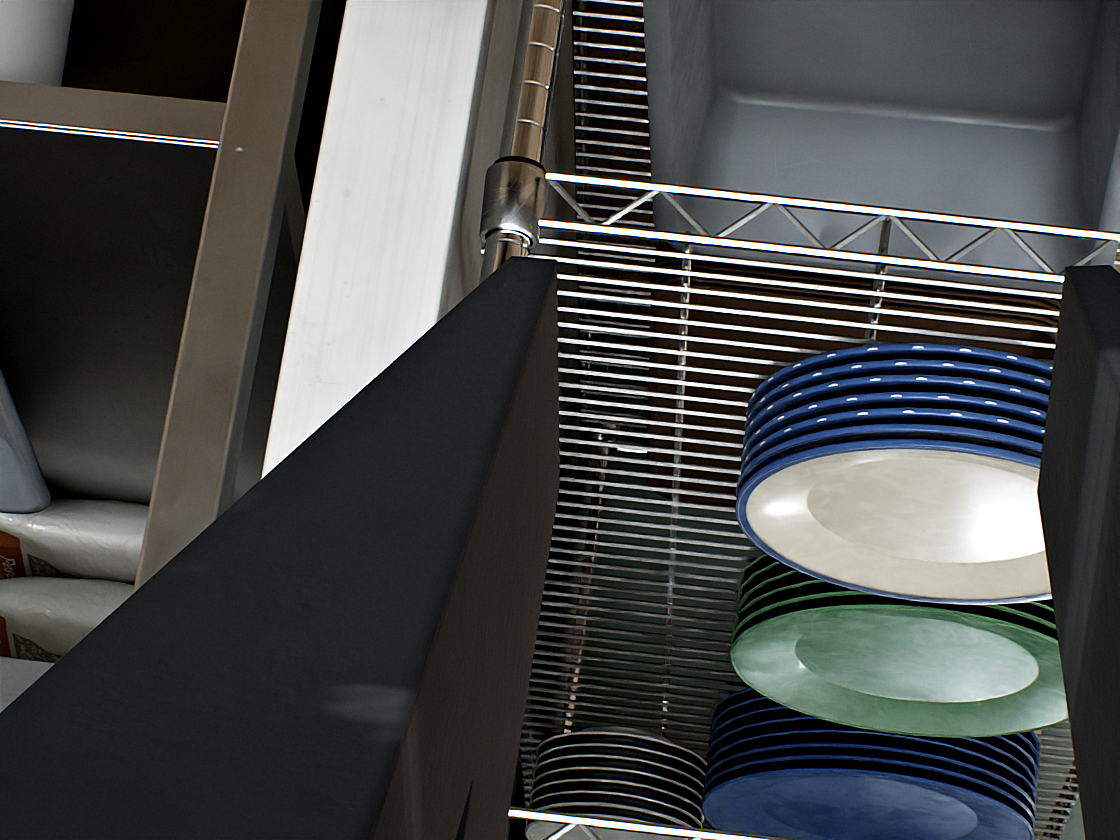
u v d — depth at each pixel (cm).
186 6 244.5
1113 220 229.6
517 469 10.4
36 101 188.1
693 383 201.0
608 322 285.5
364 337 179.6
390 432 9.9
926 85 240.8
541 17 190.0
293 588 9.2
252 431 223.9
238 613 9.1
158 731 8.6
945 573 204.5
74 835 8.2
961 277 240.5
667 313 267.2
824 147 243.9
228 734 8.6
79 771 8.4
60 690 8.7
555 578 320.3
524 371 10.4
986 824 247.2
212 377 180.6
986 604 206.2
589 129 254.3
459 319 10.6
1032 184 242.0
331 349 179.3
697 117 237.5
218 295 182.6
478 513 9.6
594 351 291.4
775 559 221.0
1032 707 227.3
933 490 193.8
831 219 242.2
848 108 244.5
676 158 230.6
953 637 218.3
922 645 220.4
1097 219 230.8
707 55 235.7
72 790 8.4
